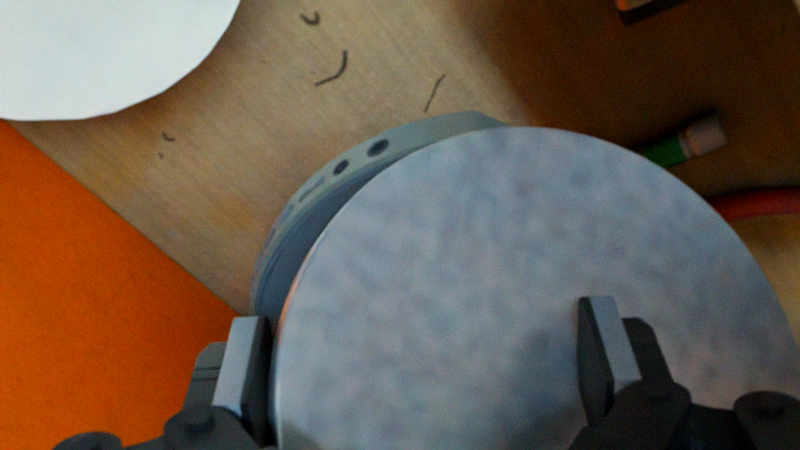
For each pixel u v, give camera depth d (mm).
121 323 487
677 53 427
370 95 441
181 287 531
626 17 364
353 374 227
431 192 240
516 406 238
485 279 240
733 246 267
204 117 449
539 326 243
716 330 261
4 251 445
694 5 412
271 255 278
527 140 250
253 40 422
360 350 228
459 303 237
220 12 339
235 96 441
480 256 241
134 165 468
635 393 199
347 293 230
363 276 231
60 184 486
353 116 448
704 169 470
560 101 443
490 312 239
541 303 244
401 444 228
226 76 434
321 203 265
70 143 459
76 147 461
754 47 426
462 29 418
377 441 227
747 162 468
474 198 243
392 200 236
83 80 358
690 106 446
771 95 442
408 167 239
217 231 496
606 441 179
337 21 416
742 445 191
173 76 356
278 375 223
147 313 504
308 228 272
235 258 509
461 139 245
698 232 264
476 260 240
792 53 428
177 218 491
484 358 237
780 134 457
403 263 235
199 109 446
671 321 256
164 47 348
